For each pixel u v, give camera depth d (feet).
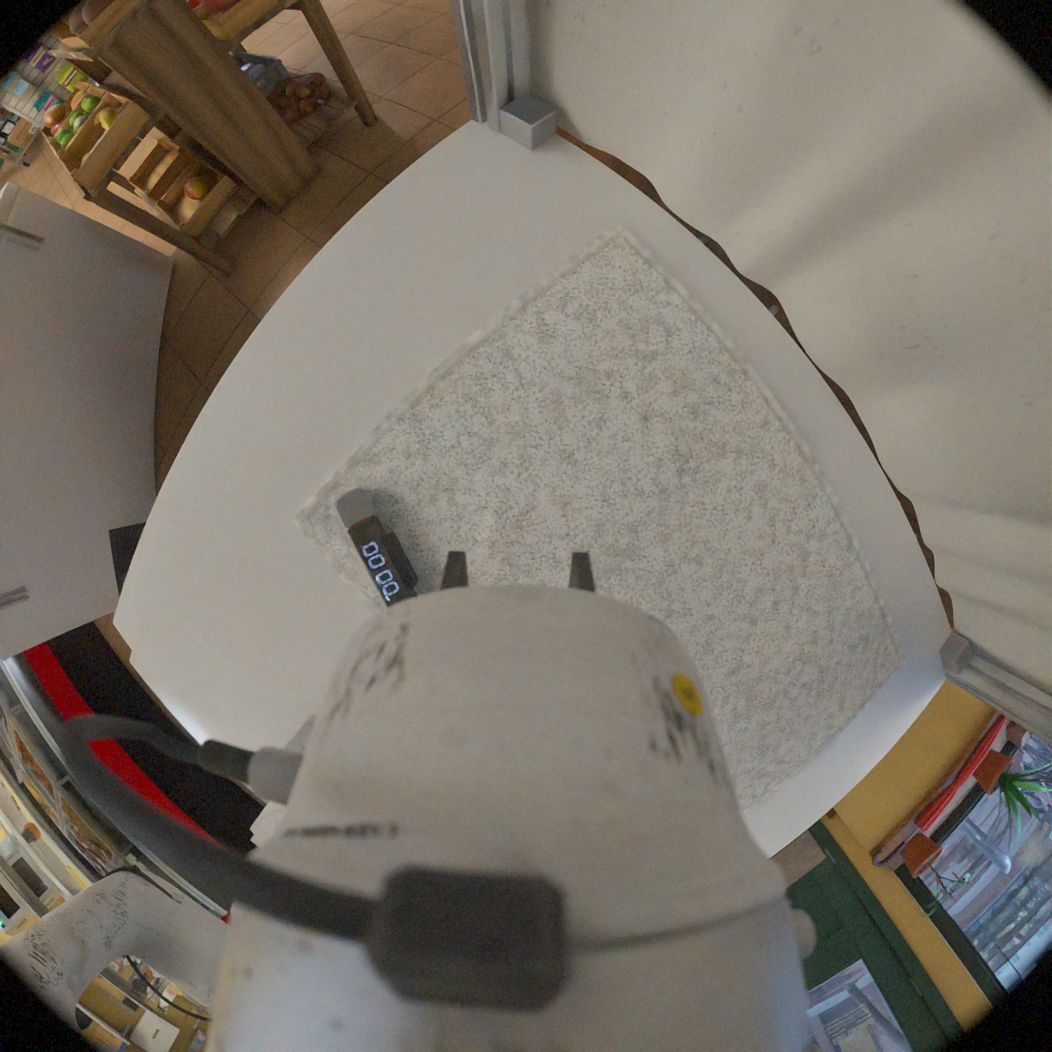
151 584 1.142
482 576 1.089
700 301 0.982
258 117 2.038
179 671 1.192
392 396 1.039
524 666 0.175
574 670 0.175
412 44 2.902
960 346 0.485
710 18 0.311
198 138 1.746
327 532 1.081
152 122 1.245
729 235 0.885
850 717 1.152
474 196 0.948
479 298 0.997
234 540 1.106
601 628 0.201
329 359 1.025
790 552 1.063
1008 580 0.690
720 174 0.688
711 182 0.733
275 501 1.085
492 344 1.002
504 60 0.634
